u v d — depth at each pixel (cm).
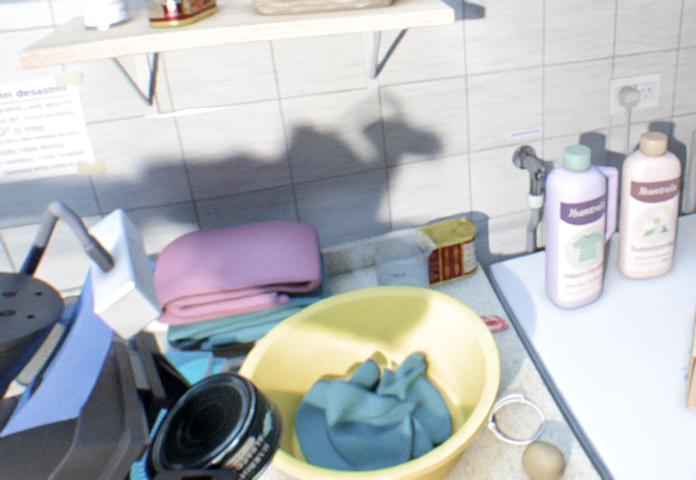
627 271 98.8
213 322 71.7
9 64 70.8
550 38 101.6
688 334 86.4
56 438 27.0
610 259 104.5
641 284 97.8
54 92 74.0
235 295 71.8
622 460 65.7
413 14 70.4
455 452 53.6
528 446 60.6
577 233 87.1
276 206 92.0
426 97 96.0
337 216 96.6
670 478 62.6
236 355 75.2
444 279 93.3
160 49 61.0
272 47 84.4
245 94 85.0
